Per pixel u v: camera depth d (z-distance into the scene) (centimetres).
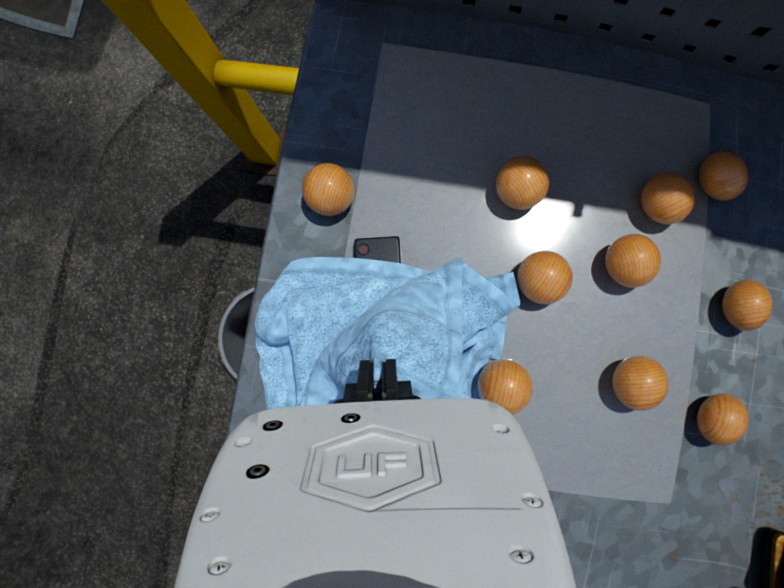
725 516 36.4
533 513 11.9
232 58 131.5
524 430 37.0
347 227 39.0
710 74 40.2
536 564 10.3
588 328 37.8
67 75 132.1
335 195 35.8
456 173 39.2
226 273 125.6
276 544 10.8
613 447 36.9
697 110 39.6
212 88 86.0
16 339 124.2
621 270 35.3
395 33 40.7
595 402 37.2
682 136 39.3
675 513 36.5
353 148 39.7
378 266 36.5
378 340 26.3
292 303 34.9
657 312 37.9
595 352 37.6
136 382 122.6
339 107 40.0
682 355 37.5
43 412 121.9
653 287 38.1
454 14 40.8
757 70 38.9
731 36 35.6
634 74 40.2
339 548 10.6
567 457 36.8
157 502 119.4
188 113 130.0
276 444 15.0
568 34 40.6
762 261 38.5
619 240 36.0
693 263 38.3
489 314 35.8
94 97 131.2
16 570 117.9
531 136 39.4
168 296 124.9
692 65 40.3
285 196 39.3
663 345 37.6
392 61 40.2
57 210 127.9
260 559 10.3
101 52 132.8
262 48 131.7
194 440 121.3
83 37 133.4
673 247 38.4
